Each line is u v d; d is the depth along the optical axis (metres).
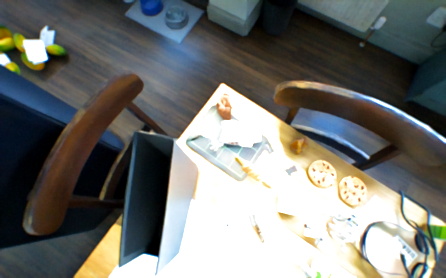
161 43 1.735
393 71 1.654
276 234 0.675
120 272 0.654
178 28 1.755
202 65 1.683
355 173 0.717
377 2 1.386
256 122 0.763
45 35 1.705
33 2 1.845
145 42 1.738
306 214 0.688
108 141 1.098
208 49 1.717
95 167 0.963
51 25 1.787
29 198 0.570
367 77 1.644
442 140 0.595
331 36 1.734
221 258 0.660
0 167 0.601
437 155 0.621
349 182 0.698
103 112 0.679
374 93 1.612
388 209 0.686
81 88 1.647
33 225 0.567
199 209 0.695
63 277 1.339
